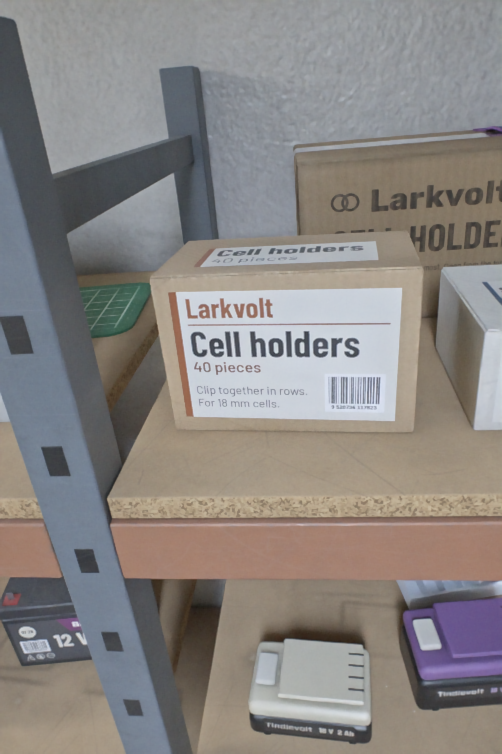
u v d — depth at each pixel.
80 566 0.338
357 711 0.485
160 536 0.321
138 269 0.766
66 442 0.294
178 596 0.674
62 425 0.289
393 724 0.516
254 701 0.501
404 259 0.312
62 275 0.273
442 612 0.535
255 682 0.517
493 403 0.335
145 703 0.402
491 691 0.507
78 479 0.306
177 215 0.726
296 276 0.311
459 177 0.458
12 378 0.278
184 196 0.670
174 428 0.379
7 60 0.228
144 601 0.380
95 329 0.559
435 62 0.619
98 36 0.636
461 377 0.372
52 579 0.589
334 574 0.323
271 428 0.363
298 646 0.535
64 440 0.294
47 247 0.259
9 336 0.266
